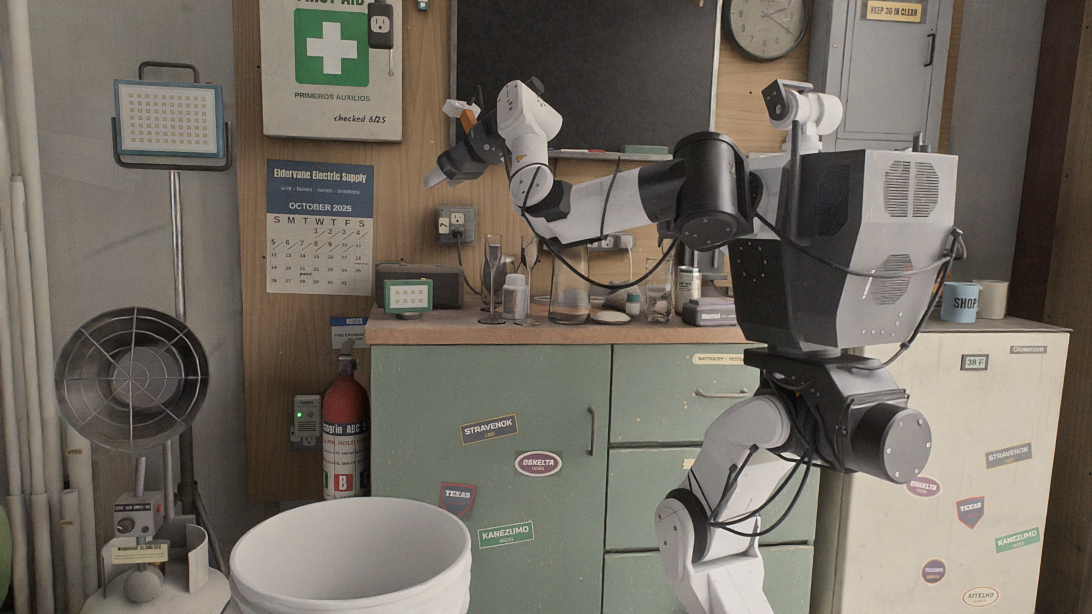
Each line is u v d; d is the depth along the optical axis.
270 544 1.083
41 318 1.833
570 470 1.772
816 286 1.143
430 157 2.130
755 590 1.479
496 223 2.186
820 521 2.006
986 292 2.020
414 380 1.682
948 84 2.340
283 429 2.179
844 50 2.151
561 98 2.148
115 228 2.068
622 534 1.817
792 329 1.186
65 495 1.848
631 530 1.819
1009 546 1.960
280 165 2.070
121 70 2.014
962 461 1.902
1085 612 2.128
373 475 1.700
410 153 2.119
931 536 1.921
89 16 1.985
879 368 1.193
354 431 1.777
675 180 1.144
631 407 1.772
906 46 2.174
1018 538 1.961
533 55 2.119
